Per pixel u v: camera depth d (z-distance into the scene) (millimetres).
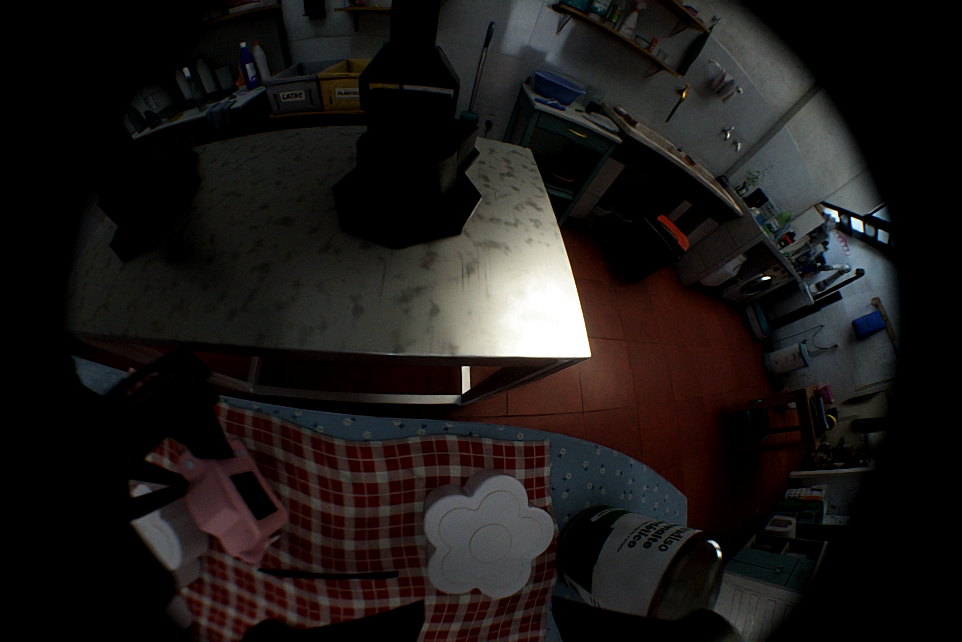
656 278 1823
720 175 1338
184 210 207
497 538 158
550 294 290
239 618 88
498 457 226
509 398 1132
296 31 564
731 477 1269
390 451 206
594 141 997
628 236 1505
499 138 1426
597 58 823
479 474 201
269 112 963
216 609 81
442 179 245
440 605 154
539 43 797
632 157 1107
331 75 661
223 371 826
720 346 1792
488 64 936
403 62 135
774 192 1200
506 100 1156
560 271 309
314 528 159
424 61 137
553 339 267
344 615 128
